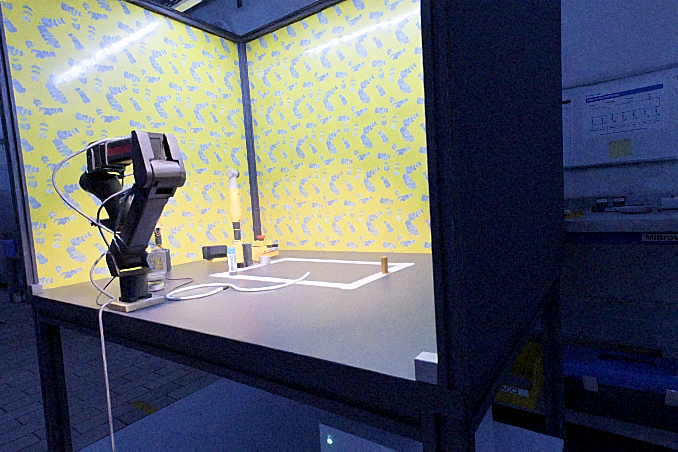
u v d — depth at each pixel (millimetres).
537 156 816
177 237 1644
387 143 1532
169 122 1623
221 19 3170
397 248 1551
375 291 927
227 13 3122
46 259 1273
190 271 1427
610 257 1800
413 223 1501
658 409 1320
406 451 902
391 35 1480
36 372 2670
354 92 1597
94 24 1402
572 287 1899
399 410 495
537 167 815
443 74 412
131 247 903
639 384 1339
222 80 1845
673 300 1688
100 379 2472
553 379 1228
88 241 1372
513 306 613
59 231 1303
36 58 1263
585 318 1875
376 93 1539
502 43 573
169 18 1634
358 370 514
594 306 1849
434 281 440
